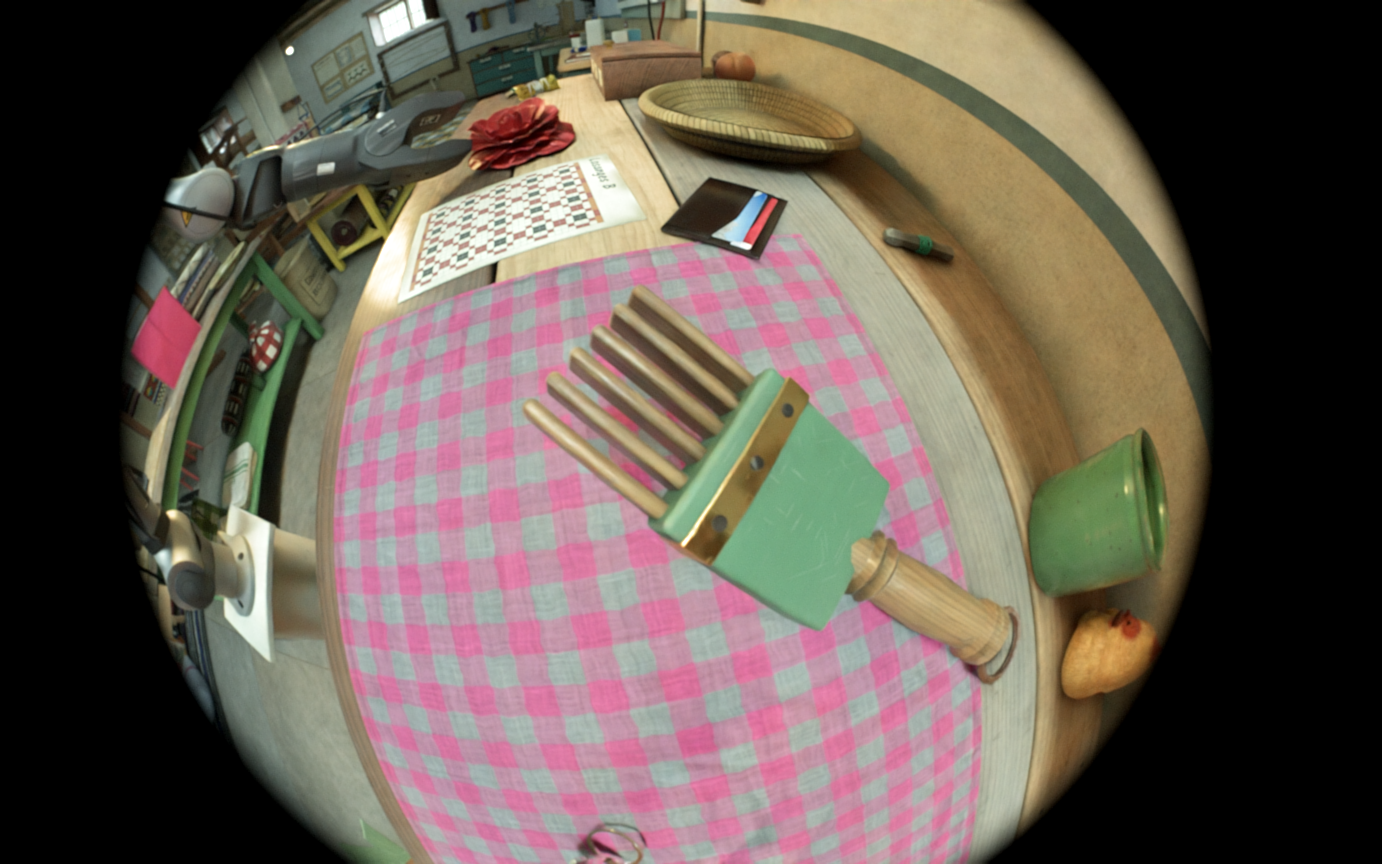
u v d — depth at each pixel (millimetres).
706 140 283
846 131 296
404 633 125
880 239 249
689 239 237
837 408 178
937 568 139
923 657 119
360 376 191
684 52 350
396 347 200
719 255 228
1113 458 78
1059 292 164
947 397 182
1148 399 78
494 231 249
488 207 269
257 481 707
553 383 109
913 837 54
